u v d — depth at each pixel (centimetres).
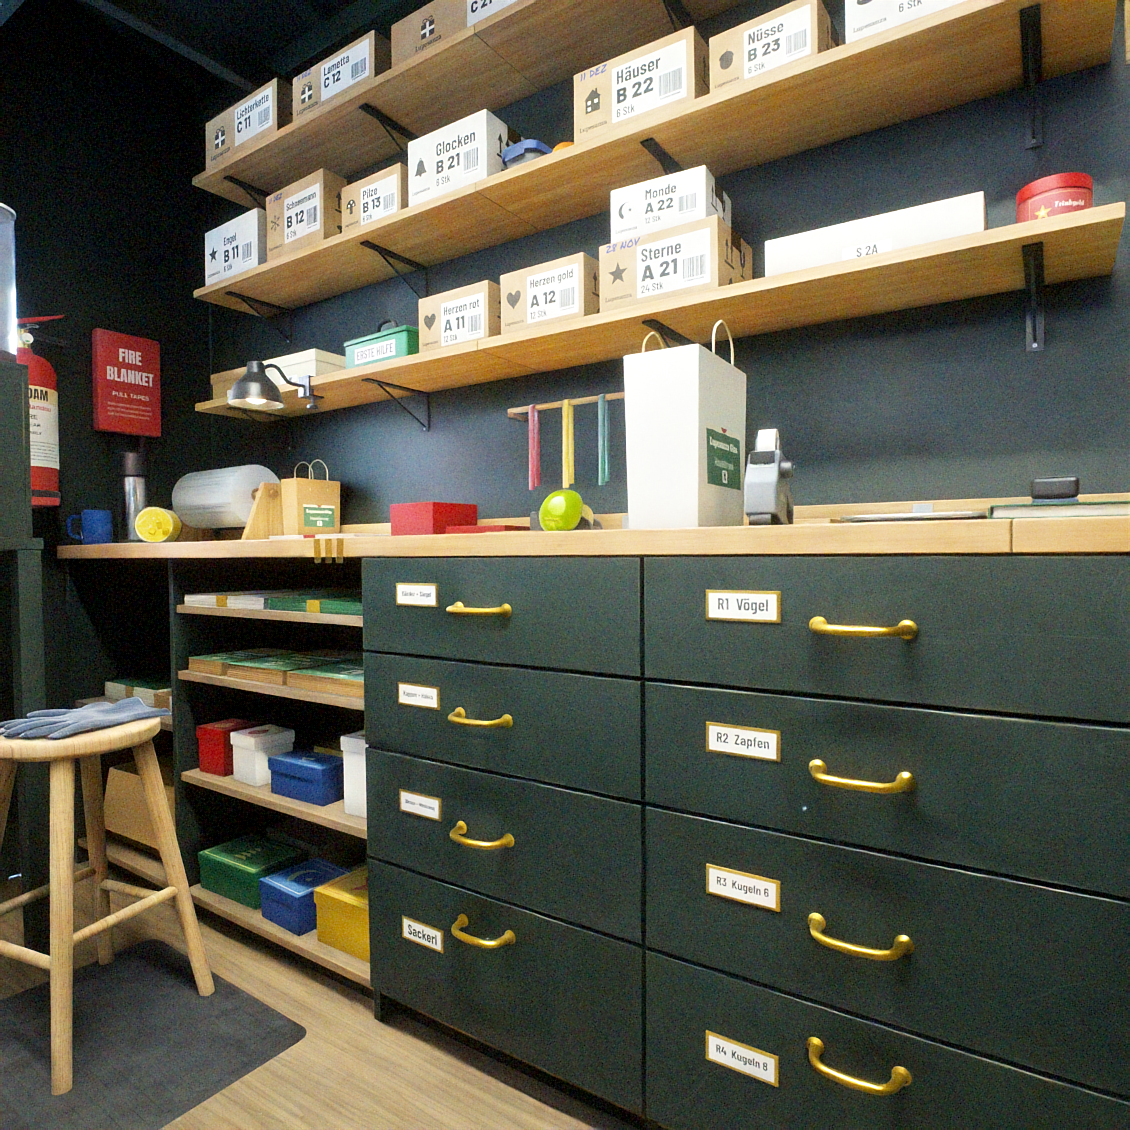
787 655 87.2
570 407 157.4
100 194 207.7
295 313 215.5
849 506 128.2
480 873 115.4
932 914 79.0
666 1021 97.6
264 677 152.7
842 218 129.1
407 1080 117.3
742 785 90.8
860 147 127.0
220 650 178.0
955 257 101.6
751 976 90.8
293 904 149.4
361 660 161.8
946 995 78.4
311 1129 107.1
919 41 102.9
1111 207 89.4
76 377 203.3
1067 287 110.9
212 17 207.5
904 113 120.4
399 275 178.8
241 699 182.8
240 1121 108.5
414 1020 132.8
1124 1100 69.9
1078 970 71.6
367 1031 129.7
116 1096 113.0
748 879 90.4
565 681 105.2
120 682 203.1
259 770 159.9
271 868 163.8
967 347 118.8
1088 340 109.6
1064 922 72.2
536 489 168.2
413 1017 132.9
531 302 142.6
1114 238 95.0
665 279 126.1
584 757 103.8
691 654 94.2
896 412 125.1
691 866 95.0
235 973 147.9
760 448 98.7
